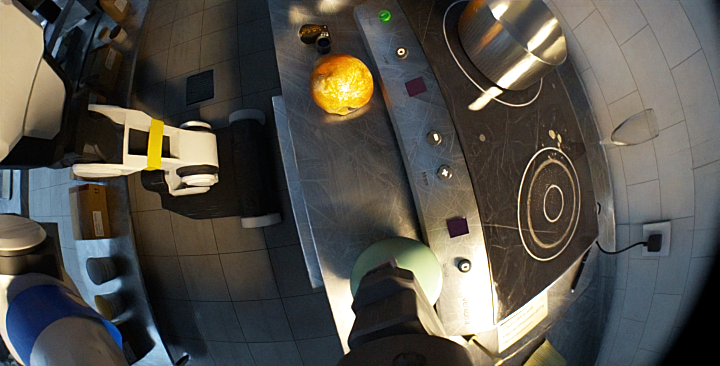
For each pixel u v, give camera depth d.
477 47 0.291
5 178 0.320
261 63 1.442
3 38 0.087
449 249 0.267
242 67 1.438
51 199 1.132
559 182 0.257
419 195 0.303
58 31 0.571
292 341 0.936
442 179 0.284
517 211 0.250
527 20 0.307
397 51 0.343
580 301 0.221
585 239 0.217
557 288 0.251
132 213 1.151
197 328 0.935
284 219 1.162
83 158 0.343
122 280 0.836
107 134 0.413
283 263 1.090
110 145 0.420
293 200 0.386
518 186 0.261
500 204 0.256
